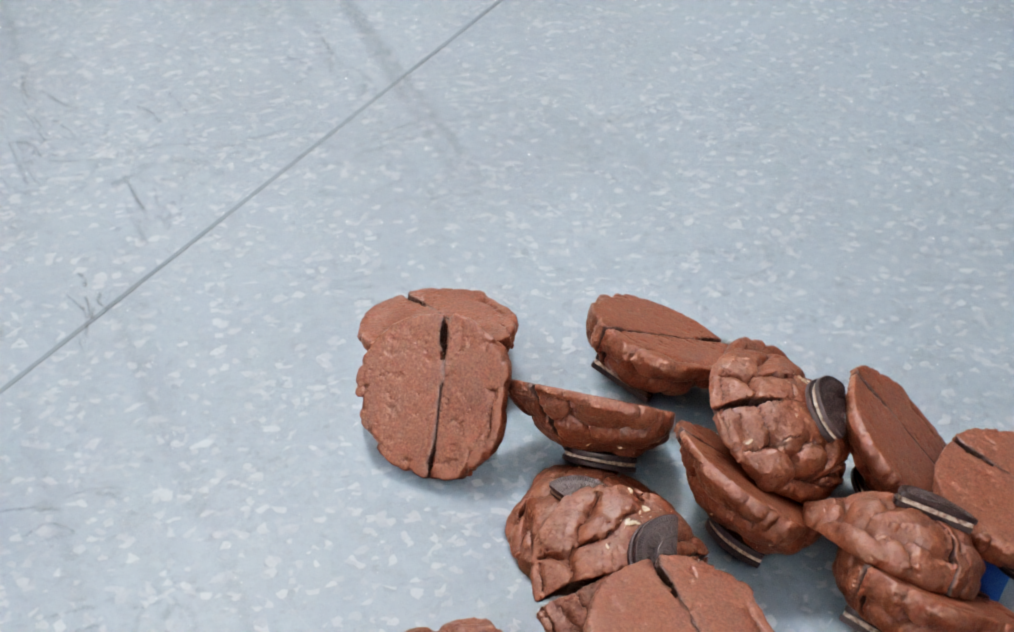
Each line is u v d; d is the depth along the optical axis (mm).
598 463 932
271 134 1244
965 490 881
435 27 1380
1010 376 1029
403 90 1298
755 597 882
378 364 949
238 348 1043
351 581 888
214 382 1017
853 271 1114
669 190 1190
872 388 922
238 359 1034
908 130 1257
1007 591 887
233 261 1116
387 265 1114
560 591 843
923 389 1018
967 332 1063
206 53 1341
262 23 1382
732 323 1068
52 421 987
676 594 803
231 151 1225
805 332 1061
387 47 1352
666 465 962
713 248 1133
